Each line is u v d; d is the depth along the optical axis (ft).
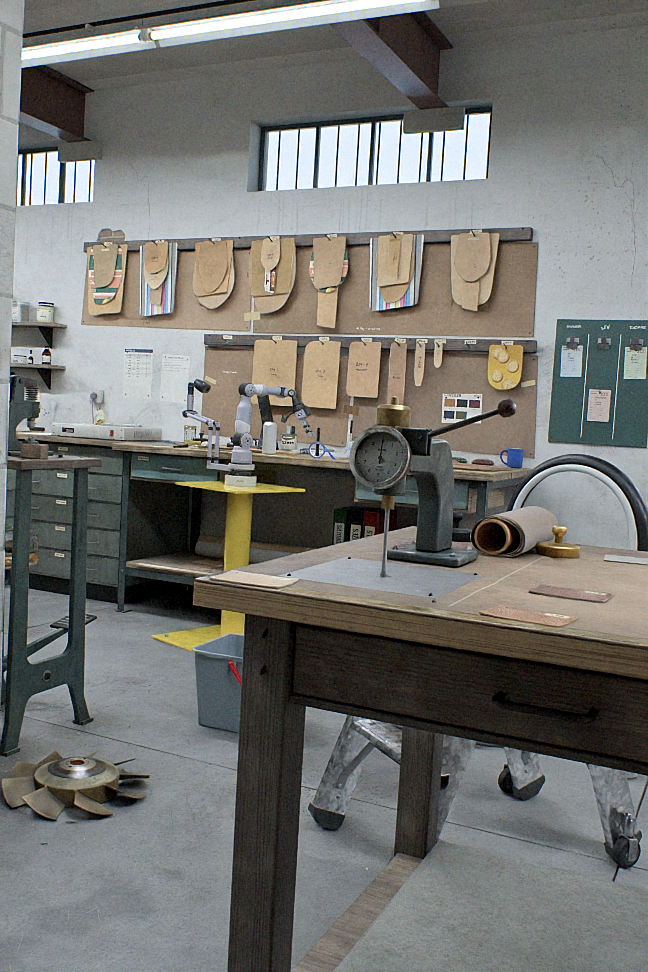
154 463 15.503
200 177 17.757
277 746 4.100
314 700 4.048
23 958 5.900
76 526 9.951
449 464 4.939
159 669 12.651
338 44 15.731
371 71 16.168
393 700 3.894
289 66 16.839
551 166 14.931
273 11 11.620
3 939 6.095
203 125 17.674
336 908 6.748
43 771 8.393
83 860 7.234
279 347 16.987
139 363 18.560
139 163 18.344
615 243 14.568
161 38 12.564
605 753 3.530
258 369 17.195
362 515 15.273
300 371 17.021
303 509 17.154
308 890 6.984
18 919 6.345
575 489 15.022
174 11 12.213
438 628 3.579
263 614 3.908
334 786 7.996
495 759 9.968
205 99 17.628
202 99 17.657
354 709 3.966
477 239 15.271
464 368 15.696
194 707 11.131
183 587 18.377
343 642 3.980
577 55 14.668
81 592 10.111
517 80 15.094
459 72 15.499
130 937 6.217
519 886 5.624
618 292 14.586
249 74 17.198
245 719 4.164
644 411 14.463
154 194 18.226
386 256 15.966
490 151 15.343
